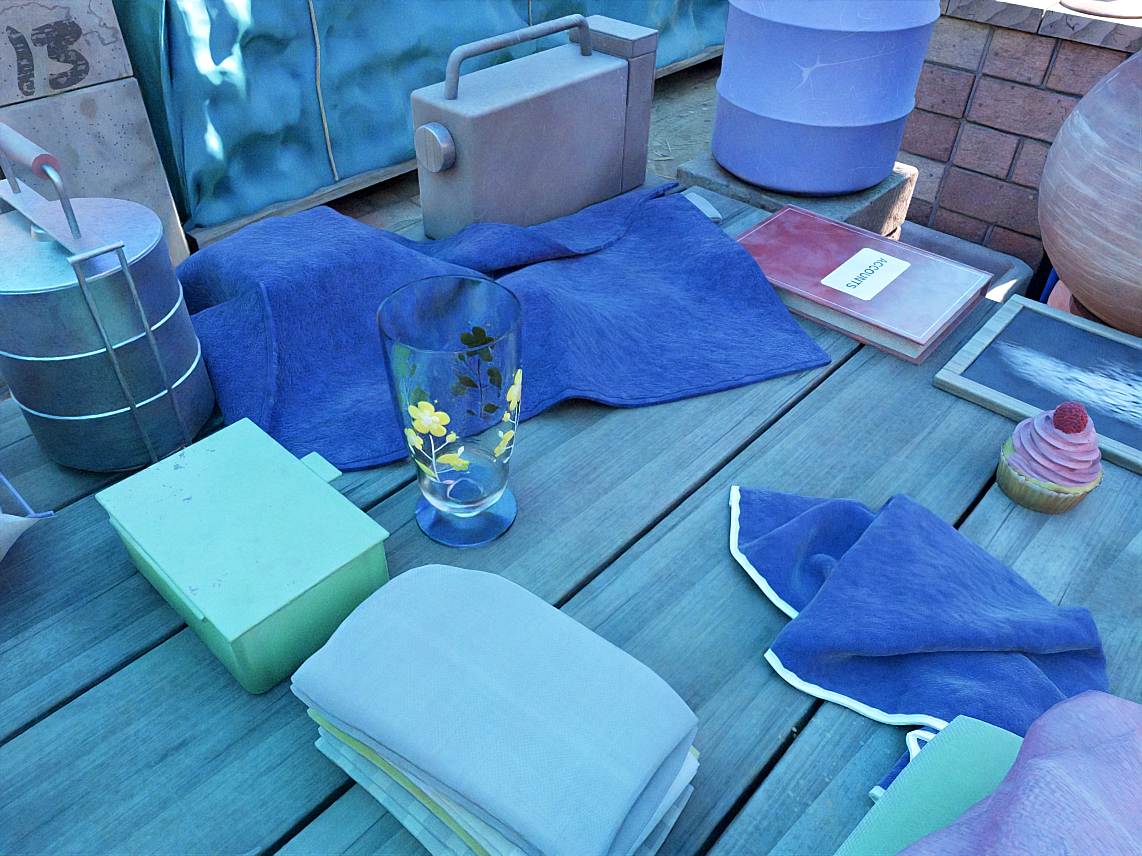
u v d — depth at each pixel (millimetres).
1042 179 812
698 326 755
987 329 746
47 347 521
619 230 885
